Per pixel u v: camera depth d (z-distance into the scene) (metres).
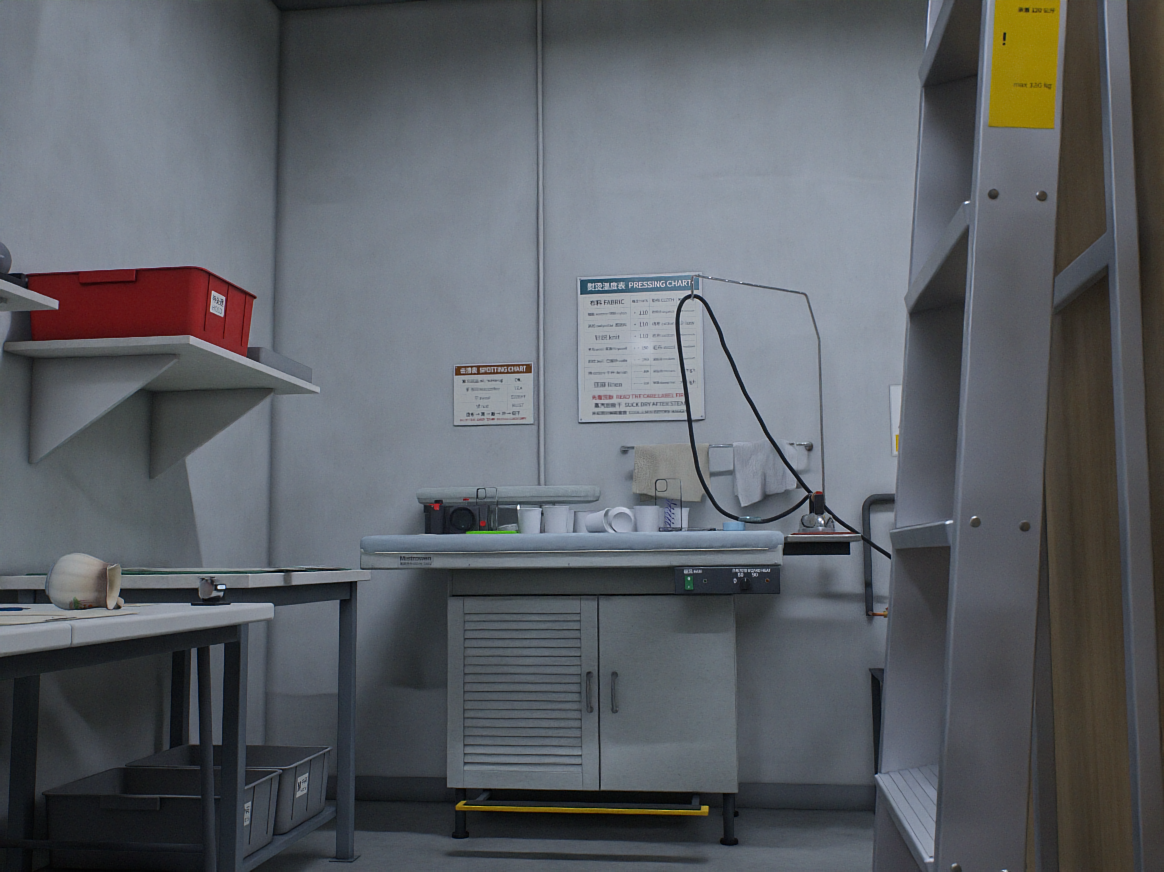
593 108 4.089
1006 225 0.978
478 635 3.405
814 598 3.798
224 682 2.492
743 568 3.127
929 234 1.383
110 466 3.066
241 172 3.924
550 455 3.974
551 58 4.131
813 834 3.386
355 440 4.077
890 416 3.828
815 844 3.269
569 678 3.355
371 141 4.193
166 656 3.337
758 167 3.982
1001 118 0.988
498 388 4.019
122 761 3.089
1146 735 0.947
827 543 3.304
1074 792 1.290
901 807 1.138
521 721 3.362
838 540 3.223
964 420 0.965
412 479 4.033
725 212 3.981
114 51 3.136
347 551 4.037
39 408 2.724
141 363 2.700
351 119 4.213
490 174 4.115
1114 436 1.122
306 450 4.099
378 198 4.165
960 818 0.931
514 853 3.201
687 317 3.951
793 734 3.760
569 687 3.352
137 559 3.191
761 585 3.116
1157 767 0.944
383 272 4.131
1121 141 1.002
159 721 3.289
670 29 4.081
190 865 2.514
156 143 3.352
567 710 3.349
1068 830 1.318
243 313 2.872
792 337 3.902
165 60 3.417
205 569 2.824
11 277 2.389
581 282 4.016
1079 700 1.262
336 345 4.126
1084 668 1.240
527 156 4.103
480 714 3.379
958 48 1.304
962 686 0.942
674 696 3.303
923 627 1.335
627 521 3.267
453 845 3.296
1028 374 0.962
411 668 3.960
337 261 4.160
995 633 0.943
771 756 3.762
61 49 2.888
